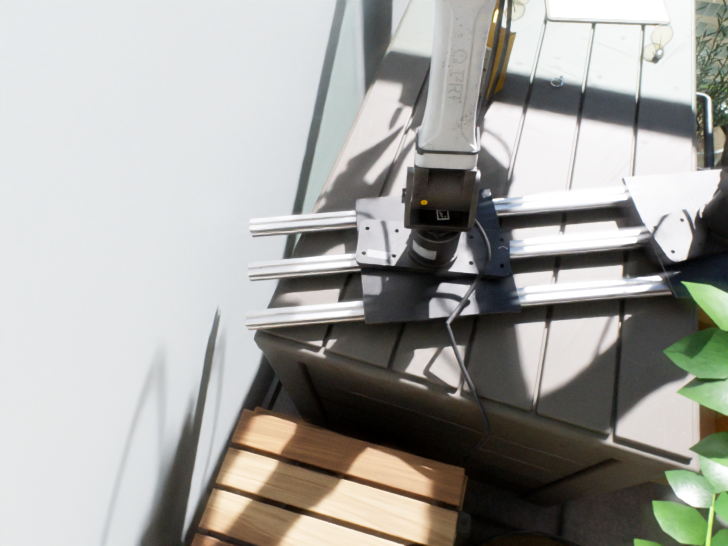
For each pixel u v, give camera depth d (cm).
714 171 70.5
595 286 62.6
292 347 62.6
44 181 38.0
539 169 75.1
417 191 53.8
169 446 69.0
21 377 40.7
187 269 61.5
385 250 64.3
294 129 82.9
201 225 62.0
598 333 61.6
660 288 62.1
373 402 75.0
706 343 30.7
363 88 116.9
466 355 61.3
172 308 60.4
